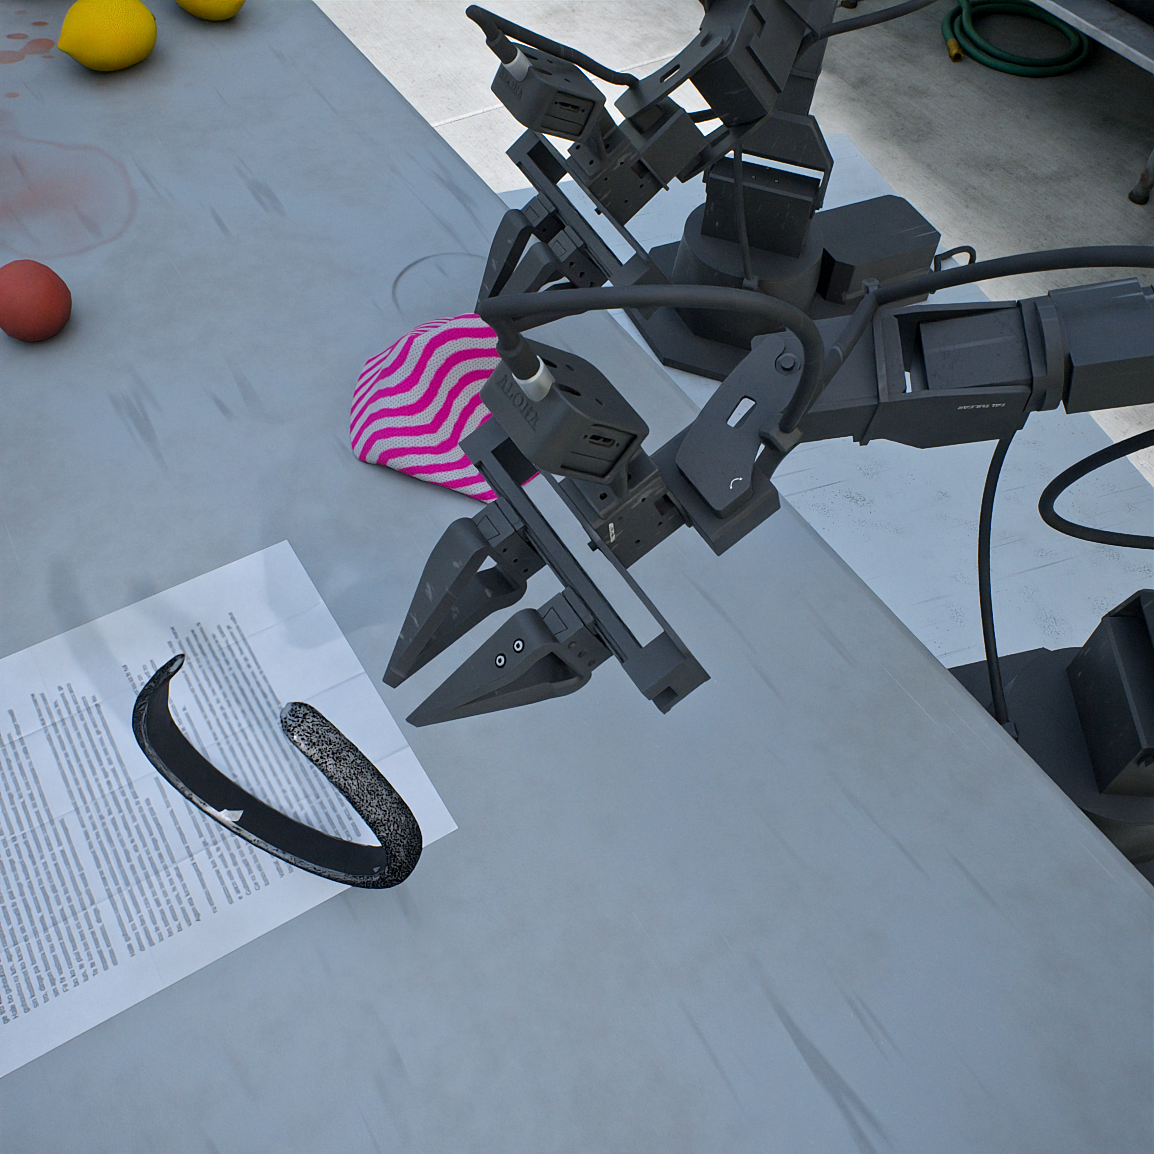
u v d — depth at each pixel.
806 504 0.898
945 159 2.236
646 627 0.623
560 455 0.377
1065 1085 0.485
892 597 0.845
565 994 0.500
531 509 0.473
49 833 0.536
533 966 0.507
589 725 0.584
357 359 0.744
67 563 0.634
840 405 0.443
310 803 0.551
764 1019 0.497
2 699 0.579
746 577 0.647
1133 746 0.625
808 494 0.905
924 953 0.518
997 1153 0.468
